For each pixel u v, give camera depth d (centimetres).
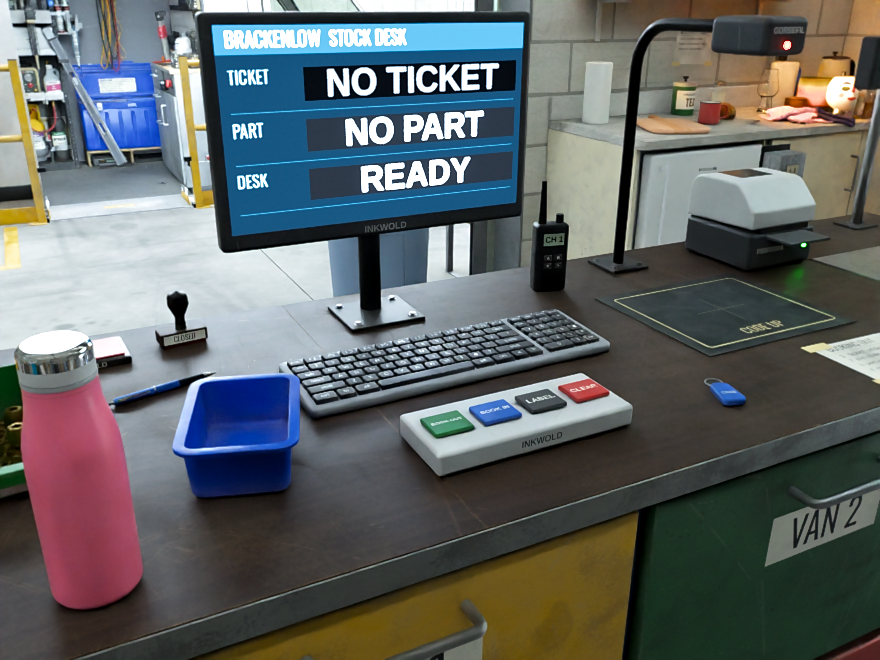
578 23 321.4
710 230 151.3
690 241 156.4
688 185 298.4
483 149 119.2
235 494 79.4
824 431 94.4
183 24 668.2
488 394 100.7
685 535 89.9
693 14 345.3
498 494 80.4
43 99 658.5
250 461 77.9
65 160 691.2
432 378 101.5
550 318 118.3
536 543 79.9
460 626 78.5
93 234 498.9
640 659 94.2
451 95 113.9
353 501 79.1
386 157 112.7
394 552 71.9
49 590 67.2
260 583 68.0
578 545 82.3
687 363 109.6
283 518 76.5
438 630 77.3
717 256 150.8
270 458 78.1
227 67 99.1
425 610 75.6
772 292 135.7
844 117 324.4
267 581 68.3
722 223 150.2
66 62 649.9
